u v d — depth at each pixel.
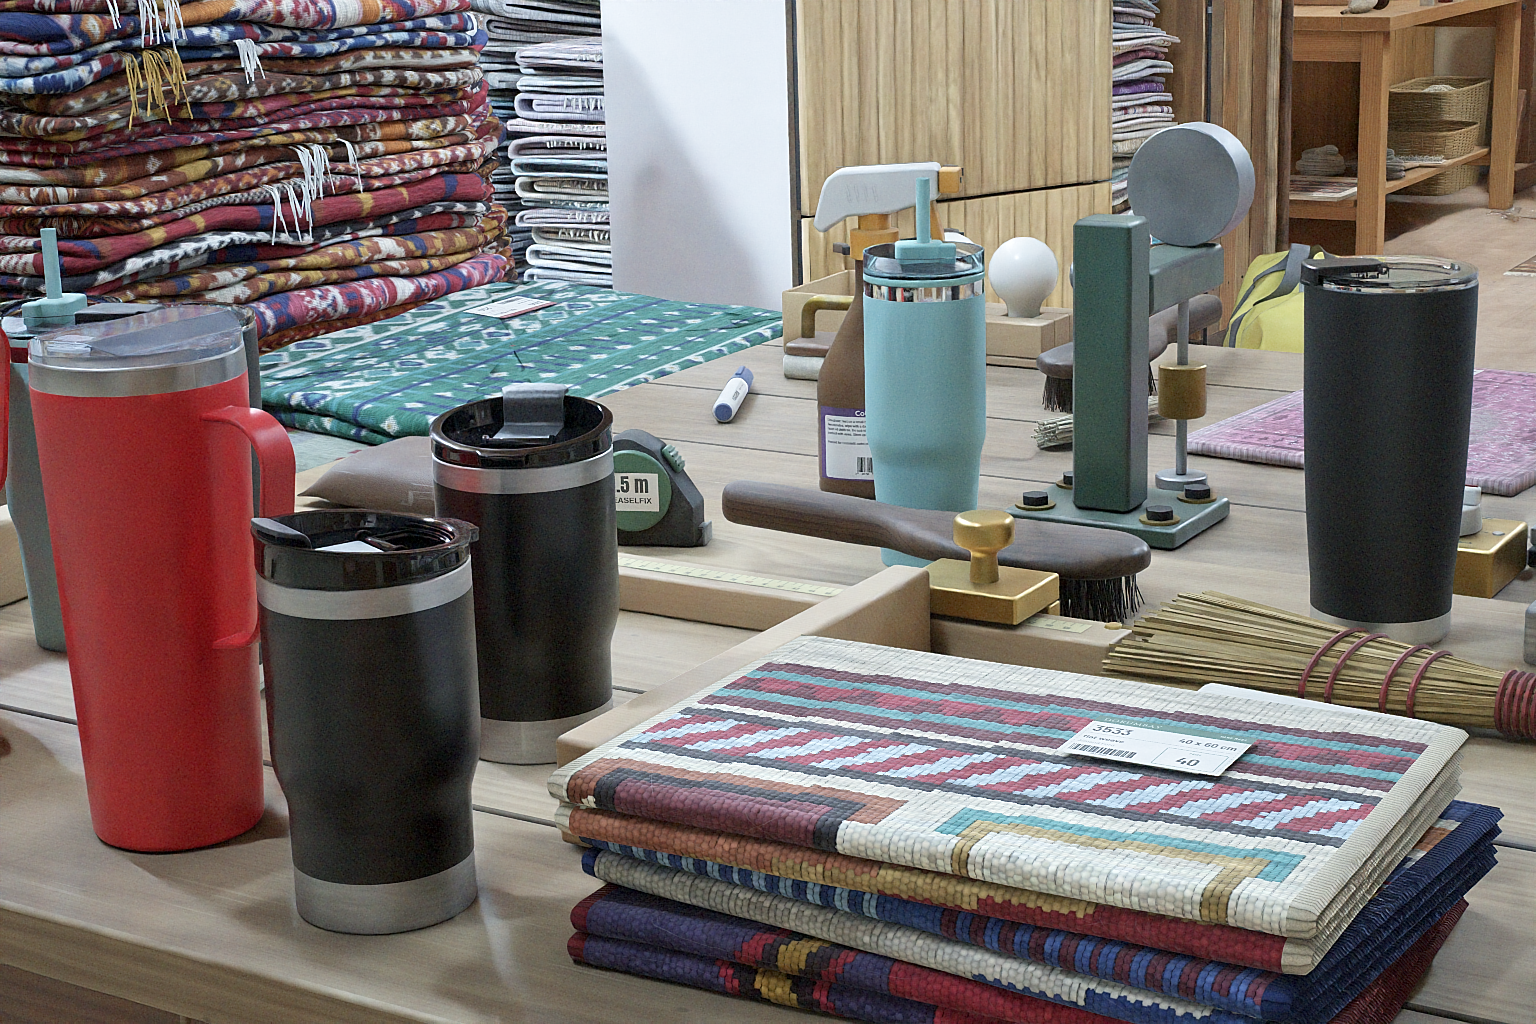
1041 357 1.976
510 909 1.026
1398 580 1.299
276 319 2.583
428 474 1.605
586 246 5.485
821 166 3.485
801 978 0.927
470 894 1.030
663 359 2.342
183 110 2.502
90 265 2.394
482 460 1.141
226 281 2.543
